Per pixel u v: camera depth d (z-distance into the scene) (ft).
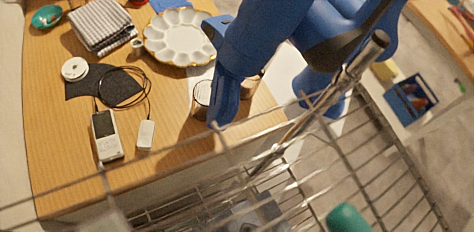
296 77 2.877
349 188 4.900
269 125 2.085
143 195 2.082
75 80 1.848
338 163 5.128
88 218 1.926
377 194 4.978
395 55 7.723
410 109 5.227
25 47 1.877
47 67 1.846
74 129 1.673
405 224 4.767
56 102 1.729
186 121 1.930
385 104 5.519
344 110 2.941
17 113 1.549
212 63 2.256
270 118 2.120
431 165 5.775
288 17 0.999
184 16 2.406
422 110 5.579
